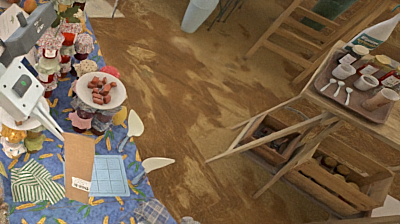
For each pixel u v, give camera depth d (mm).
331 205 1549
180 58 2451
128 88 2235
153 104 2166
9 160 969
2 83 475
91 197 919
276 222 1742
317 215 1782
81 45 1037
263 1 2985
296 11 2643
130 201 920
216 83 2322
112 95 908
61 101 1115
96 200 915
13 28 1202
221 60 2470
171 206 1753
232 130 2076
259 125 1819
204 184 1844
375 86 1215
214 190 1827
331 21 2517
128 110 2121
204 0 2342
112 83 900
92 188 932
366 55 1380
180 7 2838
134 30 2608
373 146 2088
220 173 1893
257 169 1927
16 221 865
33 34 378
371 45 1306
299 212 1785
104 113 905
